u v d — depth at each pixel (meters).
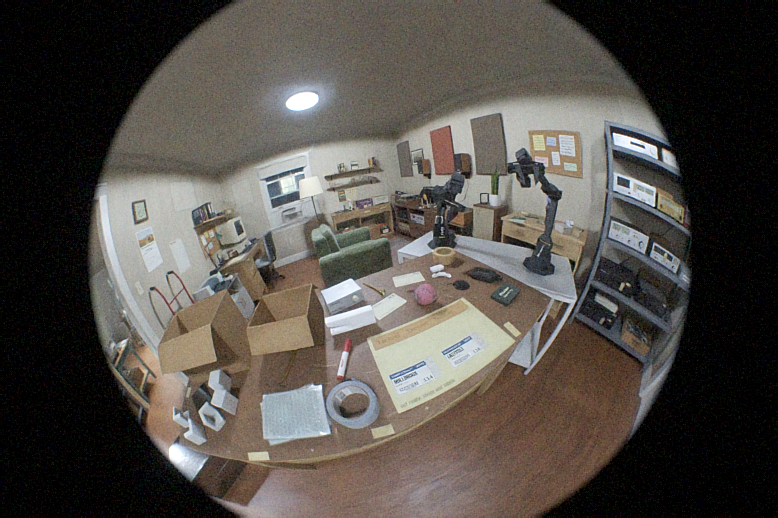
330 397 0.286
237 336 0.397
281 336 0.391
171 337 0.232
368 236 2.631
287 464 0.307
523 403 0.646
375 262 2.019
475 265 0.759
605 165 0.548
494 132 1.513
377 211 3.498
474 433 0.595
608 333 0.567
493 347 0.377
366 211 3.396
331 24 0.315
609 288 0.609
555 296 0.577
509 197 1.776
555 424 0.377
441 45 0.610
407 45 0.641
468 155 2.037
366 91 1.425
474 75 1.014
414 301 0.617
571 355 0.750
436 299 0.606
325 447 0.197
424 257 0.909
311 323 0.442
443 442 0.595
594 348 0.648
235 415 0.208
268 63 0.474
